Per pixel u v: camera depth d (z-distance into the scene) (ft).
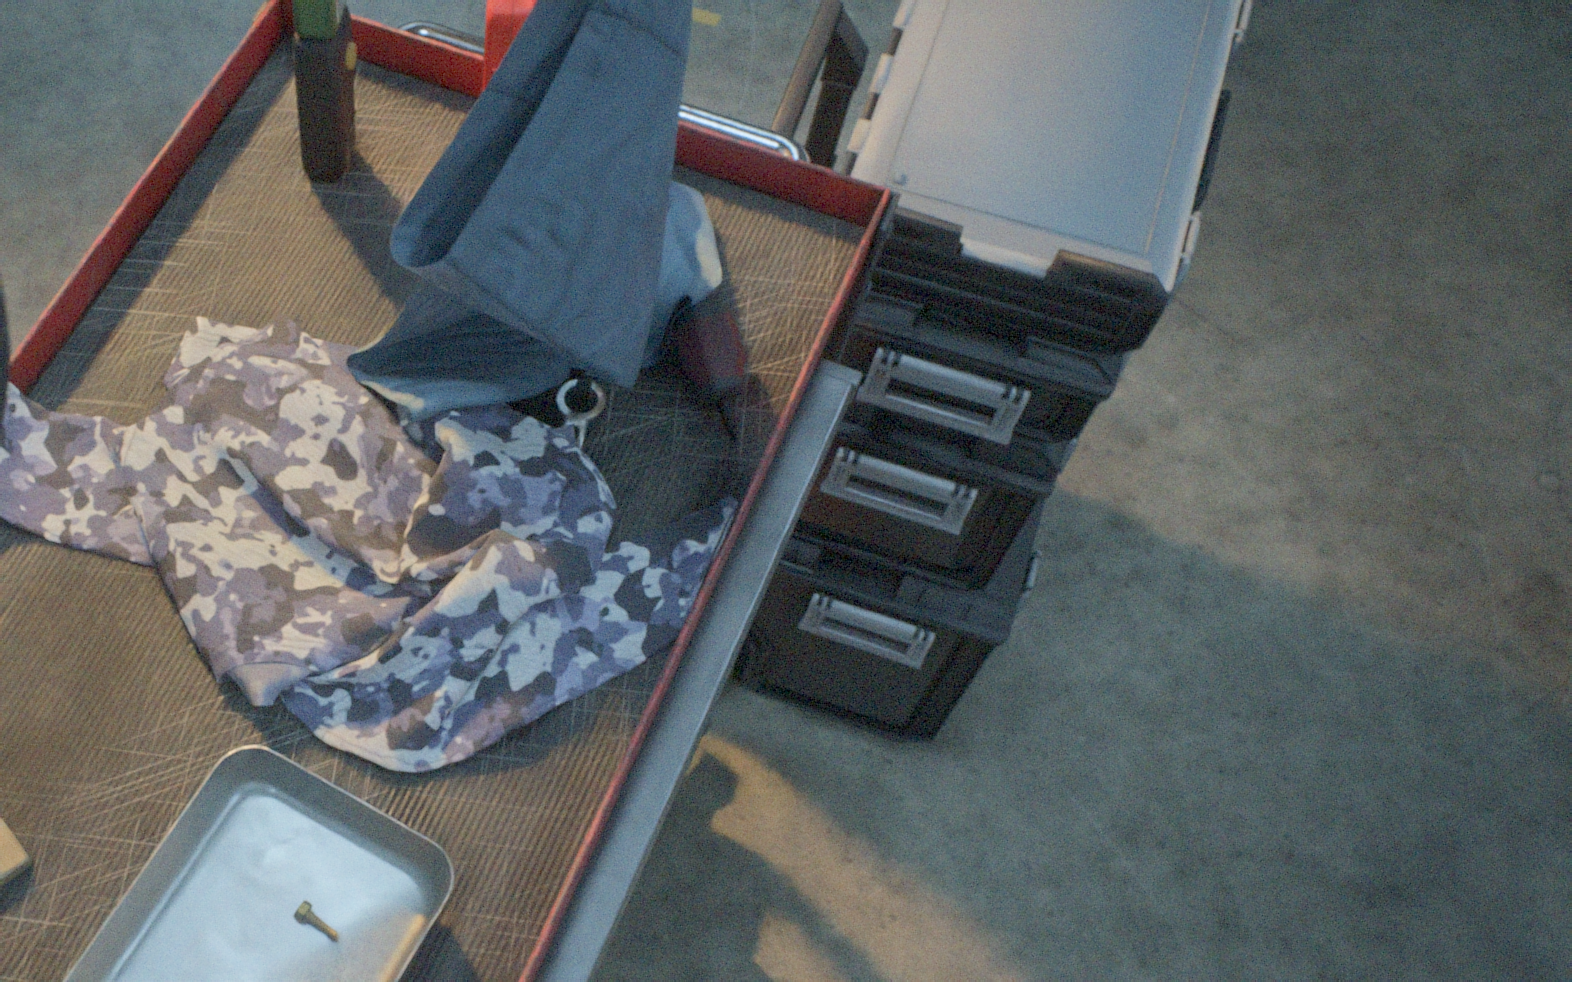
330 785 2.774
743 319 3.374
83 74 7.795
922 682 5.604
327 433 3.184
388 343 3.196
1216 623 6.160
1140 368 6.719
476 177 2.623
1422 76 7.393
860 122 4.198
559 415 3.245
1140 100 4.131
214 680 3.040
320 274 3.482
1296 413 6.581
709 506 3.167
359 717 2.974
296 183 3.606
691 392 3.294
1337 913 5.623
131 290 3.486
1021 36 4.253
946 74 4.203
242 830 2.848
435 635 2.948
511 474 3.056
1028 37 4.251
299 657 2.959
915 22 4.347
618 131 2.558
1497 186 7.077
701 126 3.731
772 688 6.076
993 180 4.030
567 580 2.959
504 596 2.909
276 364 3.290
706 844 5.846
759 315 3.377
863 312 4.271
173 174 3.595
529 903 2.811
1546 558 6.224
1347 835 5.751
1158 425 6.585
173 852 2.780
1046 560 6.320
